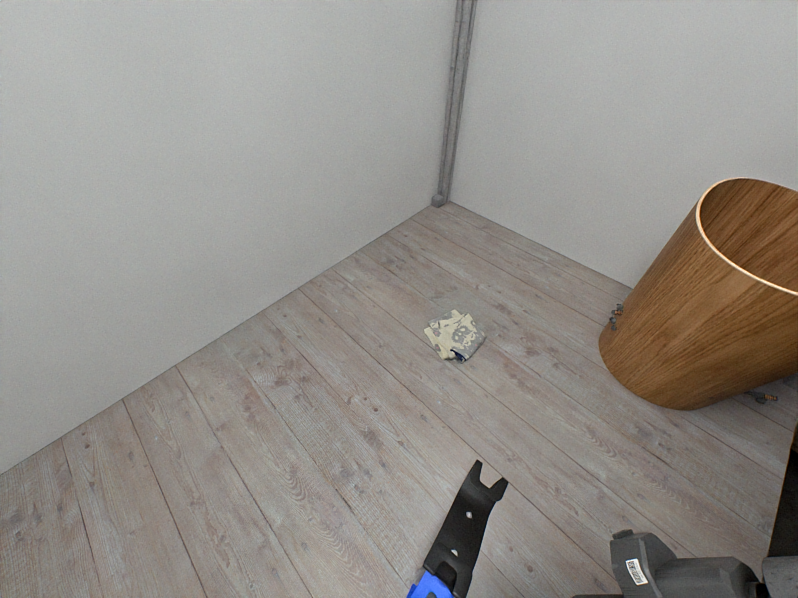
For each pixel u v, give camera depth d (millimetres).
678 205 574
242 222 560
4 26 289
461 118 788
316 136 570
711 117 484
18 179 346
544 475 482
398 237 866
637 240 656
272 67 460
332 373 605
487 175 826
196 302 584
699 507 450
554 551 424
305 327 678
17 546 446
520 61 626
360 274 777
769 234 472
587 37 535
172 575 420
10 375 442
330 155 613
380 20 535
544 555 422
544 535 435
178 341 603
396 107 662
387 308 705
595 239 717
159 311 543
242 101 457
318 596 402
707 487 466
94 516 466
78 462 516
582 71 565
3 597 411
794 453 1182
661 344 470
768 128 451
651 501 457
